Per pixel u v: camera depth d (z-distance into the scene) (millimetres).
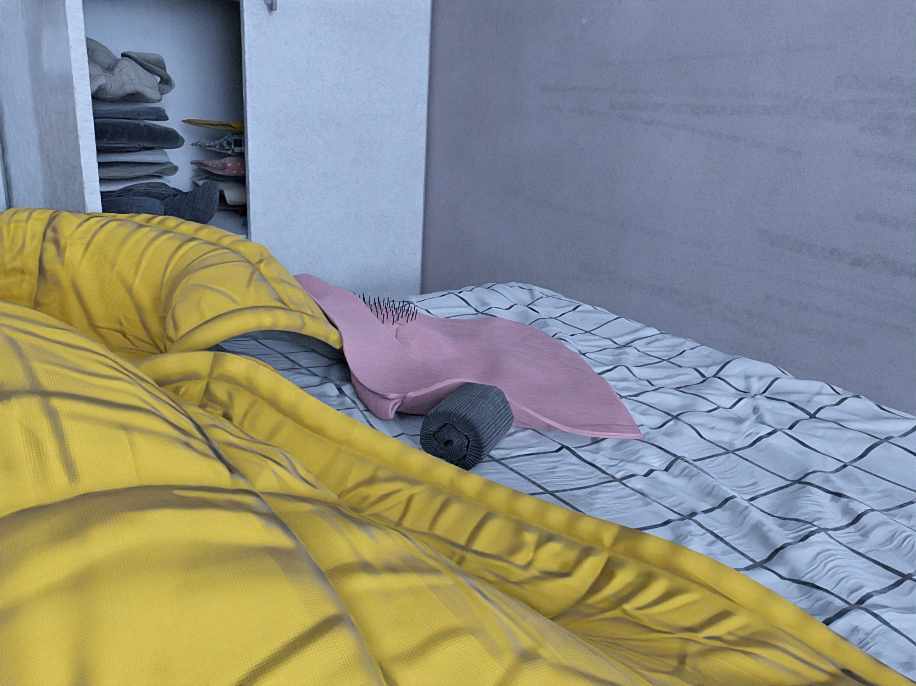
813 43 1224
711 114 1400
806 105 1248
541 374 775
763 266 1353
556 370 788
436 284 2263
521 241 1906
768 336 1364
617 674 267
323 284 847
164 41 1709
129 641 216
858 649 374
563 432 659
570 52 1676
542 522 441
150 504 249
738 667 351
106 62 1462
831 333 1265
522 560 425
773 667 354
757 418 711
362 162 1435
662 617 383
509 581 411
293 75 1312
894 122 1139
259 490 290
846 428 685
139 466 267
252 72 1270
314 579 249
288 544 261
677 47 1441
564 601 403
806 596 448
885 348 1195
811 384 775
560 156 1747
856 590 450
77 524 237
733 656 356
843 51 1187
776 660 360
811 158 1253
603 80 1607
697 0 1391
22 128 1005
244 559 243
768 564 478
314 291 839
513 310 1029
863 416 713
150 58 1480
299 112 1336
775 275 1336
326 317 782
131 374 316
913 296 1150
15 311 332
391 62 1410
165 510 247
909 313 1158
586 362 807
